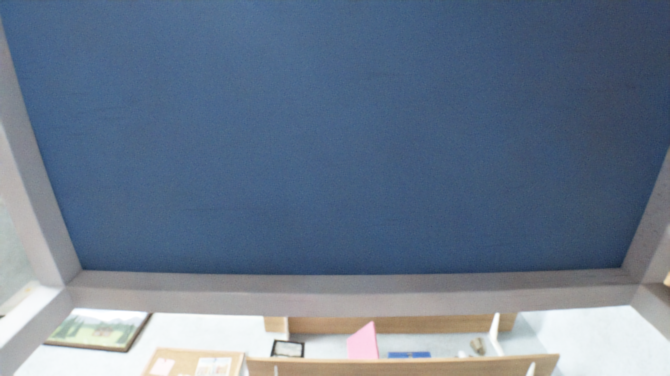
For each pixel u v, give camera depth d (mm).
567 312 1406
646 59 394
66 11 378
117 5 377
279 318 1600
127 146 454
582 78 408
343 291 503
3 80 389
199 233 513
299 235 512
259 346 1576
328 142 451
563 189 476
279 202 489
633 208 489
